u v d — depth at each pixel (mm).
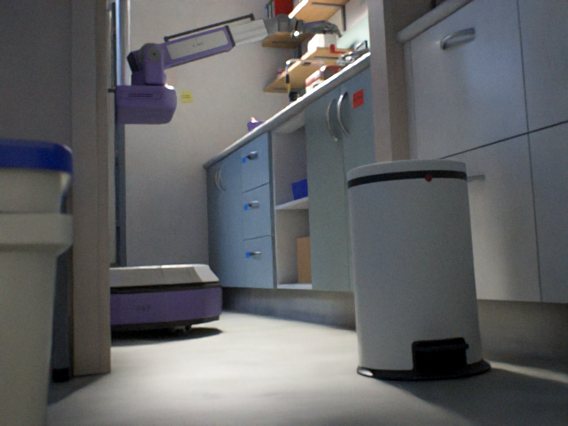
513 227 1646
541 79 1555
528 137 1599
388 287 1485
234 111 4708
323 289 2737
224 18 4761
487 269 1741
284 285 3224
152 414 1199
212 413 1186
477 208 1780
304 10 4141
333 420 1091
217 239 4312
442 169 1512
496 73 1706
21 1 1771
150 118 3017
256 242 3558
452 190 1520
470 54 1808
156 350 2188
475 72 1788
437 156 1957
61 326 1635
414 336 1458
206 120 4634
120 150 4086
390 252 1489
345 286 2544
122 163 4081
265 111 4783
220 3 4764
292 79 4459
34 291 413
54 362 1610
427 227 1484
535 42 1573
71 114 1770
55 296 1648
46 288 422
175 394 1386
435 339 1457
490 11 1728
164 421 1138
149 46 2885
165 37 3001
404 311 1468
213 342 2355
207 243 4540
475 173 1788
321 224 2756
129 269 2602
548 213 1534
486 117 1745
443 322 1465
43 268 419
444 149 1923
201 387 1456
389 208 1498
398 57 2130
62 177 441
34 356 414
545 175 1543
